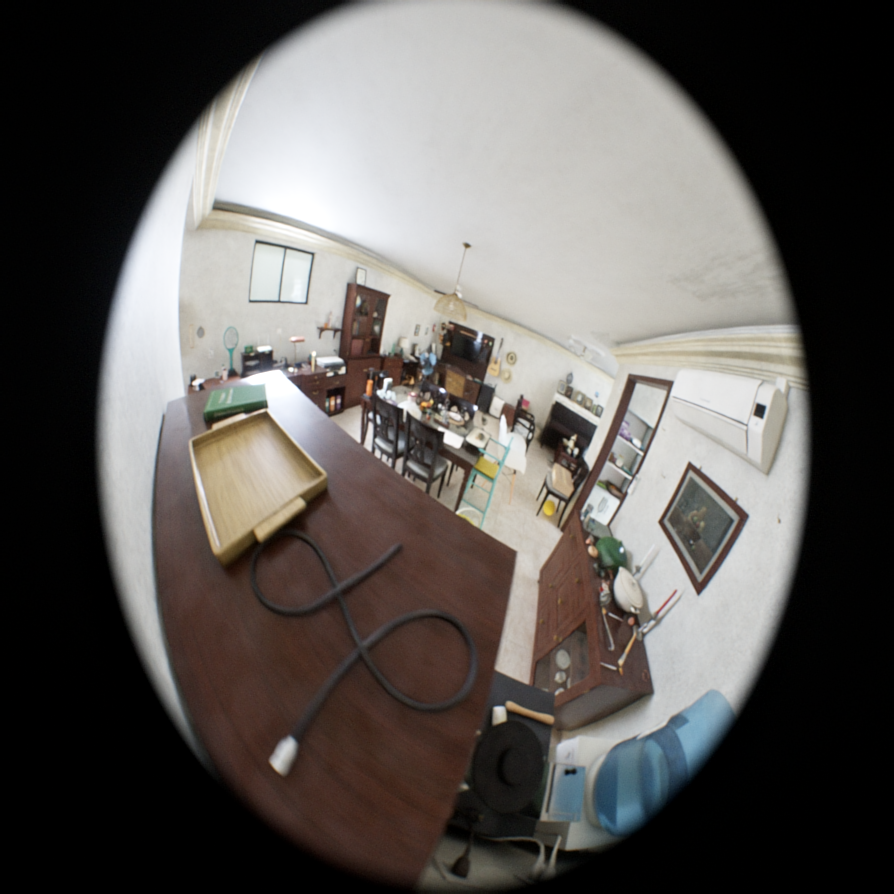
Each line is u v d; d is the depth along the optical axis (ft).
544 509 9.632
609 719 1.623
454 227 4.938
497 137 1.589
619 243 2.308
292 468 1.003
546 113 0.958
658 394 6.312
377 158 2.357
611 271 3.254
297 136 1.298
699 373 1.981
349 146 1.930
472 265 7.843
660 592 2.170
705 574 1.273
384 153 2.228
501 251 5.471
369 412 8.770
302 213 4.417
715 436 1.600
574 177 1.675
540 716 1.296
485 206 3.459
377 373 8.834
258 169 1.602
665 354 3.646
